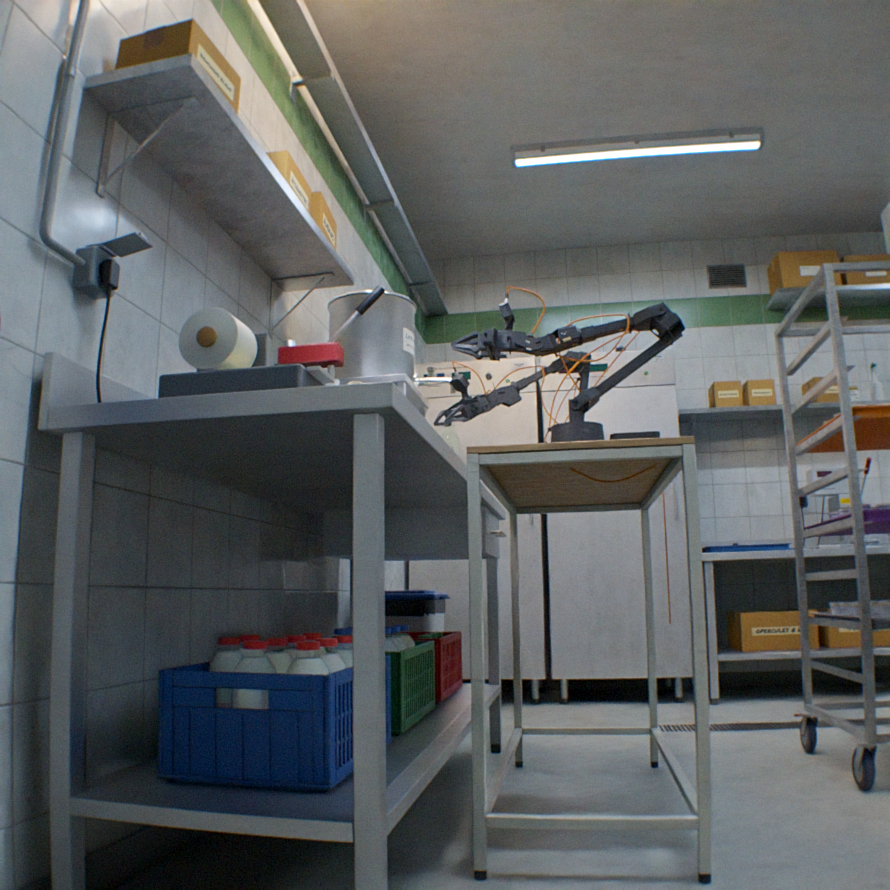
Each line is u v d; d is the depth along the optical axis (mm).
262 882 1422
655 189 4076
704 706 1416
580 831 1734
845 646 3661
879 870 1334
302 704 1235
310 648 1293
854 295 4258
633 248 4748
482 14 2759
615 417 3914
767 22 2737
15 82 1181
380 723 1076
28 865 1136
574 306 4754
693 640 1442
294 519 2458
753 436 4420
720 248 4644
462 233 4615
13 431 1191
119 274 1402
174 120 1503
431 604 2908
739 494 4381
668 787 2102
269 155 1900
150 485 1610
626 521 3816
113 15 1467
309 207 2074
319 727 1223
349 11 2730
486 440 4019
